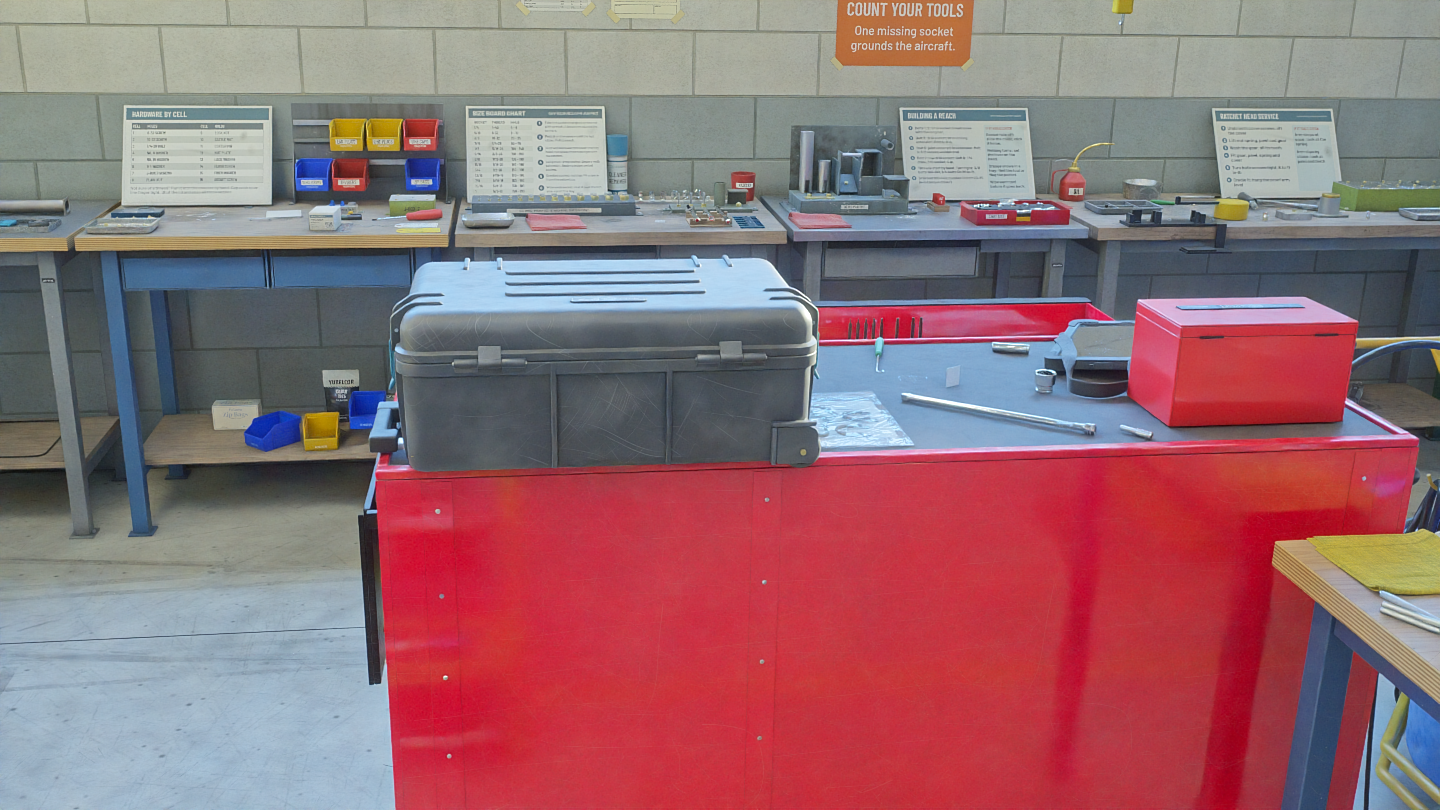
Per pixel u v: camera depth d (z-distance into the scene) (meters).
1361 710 2.197
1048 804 2.172
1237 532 2.068
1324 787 2.064
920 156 4.611
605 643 1.983
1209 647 2.123
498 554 1.919
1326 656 1.993
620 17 4.438
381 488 1.866
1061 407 2.193
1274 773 2.213
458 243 3.989
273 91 4.366
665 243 4.071
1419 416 4.750
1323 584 1.900
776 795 2.099
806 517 1.965
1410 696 1.811
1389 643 1.757
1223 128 4.774
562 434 1.849
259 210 4.257
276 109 4.383
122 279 3.943
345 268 4.016
